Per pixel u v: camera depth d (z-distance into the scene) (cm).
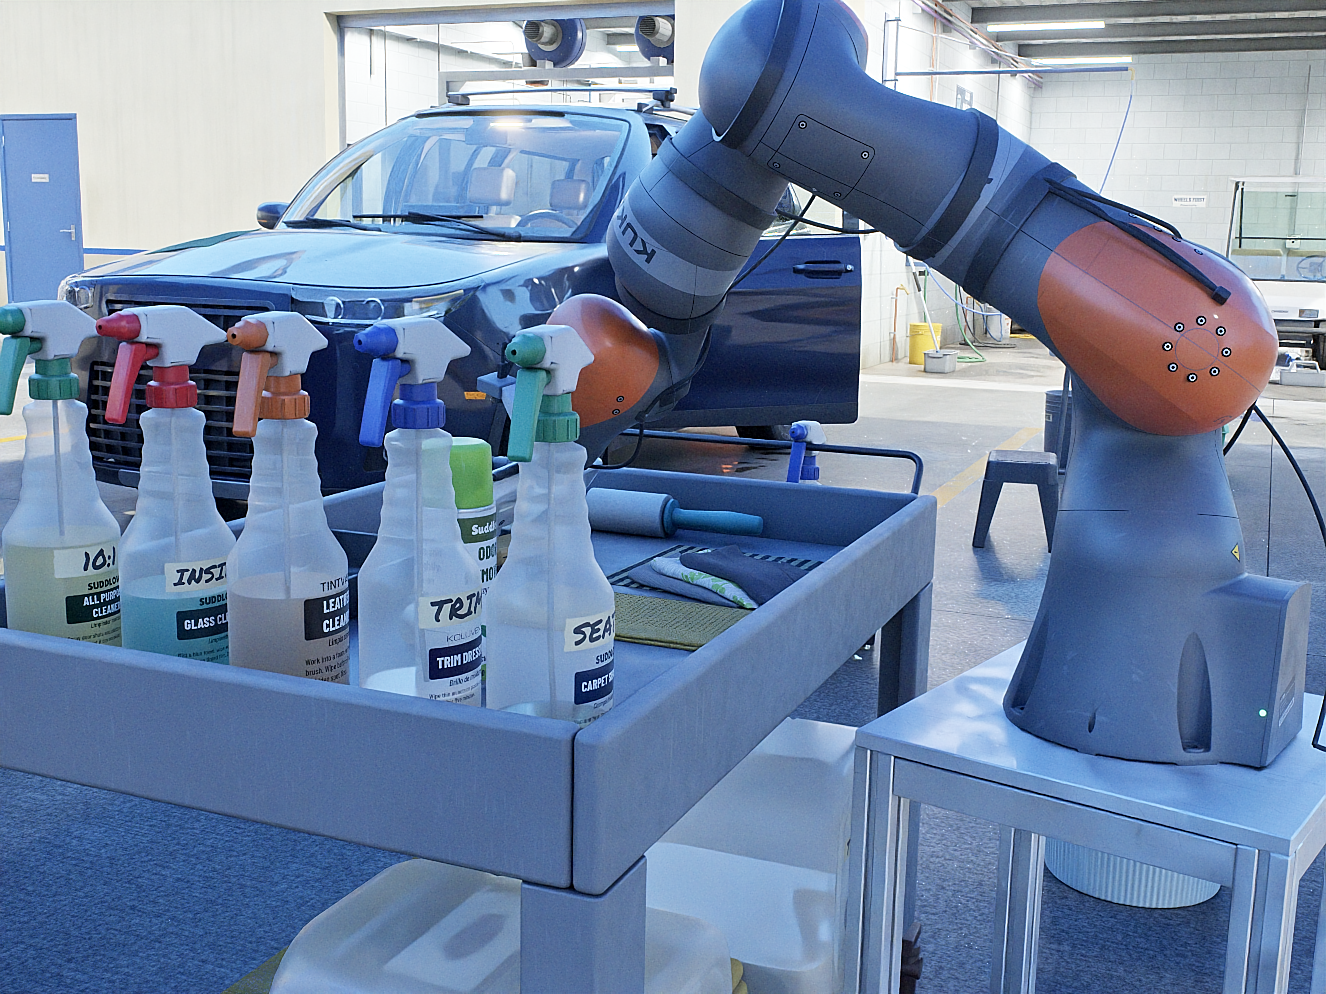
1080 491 131.8
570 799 87.5
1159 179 1884.8
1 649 103.8
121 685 99.9
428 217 565.2
